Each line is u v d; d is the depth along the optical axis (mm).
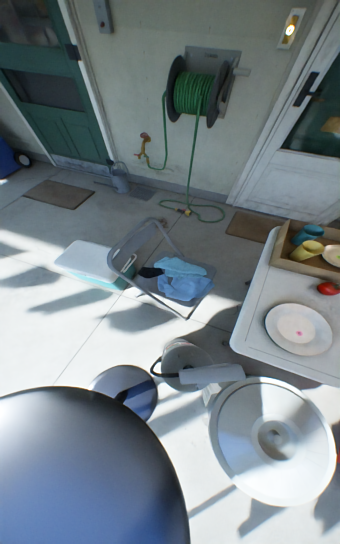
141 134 1467
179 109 1083
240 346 545
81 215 1811
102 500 340
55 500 340
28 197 1930
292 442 610
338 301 622
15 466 362
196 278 957
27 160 2161
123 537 319
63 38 1088
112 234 1689
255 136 1266
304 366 519
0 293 1377
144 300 1361
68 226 1734
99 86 1301
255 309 604
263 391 686
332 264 675
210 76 944
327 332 547
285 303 616
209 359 643
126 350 1184
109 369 1120
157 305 1342
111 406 413
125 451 375
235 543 793
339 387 495
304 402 676
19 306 1327
